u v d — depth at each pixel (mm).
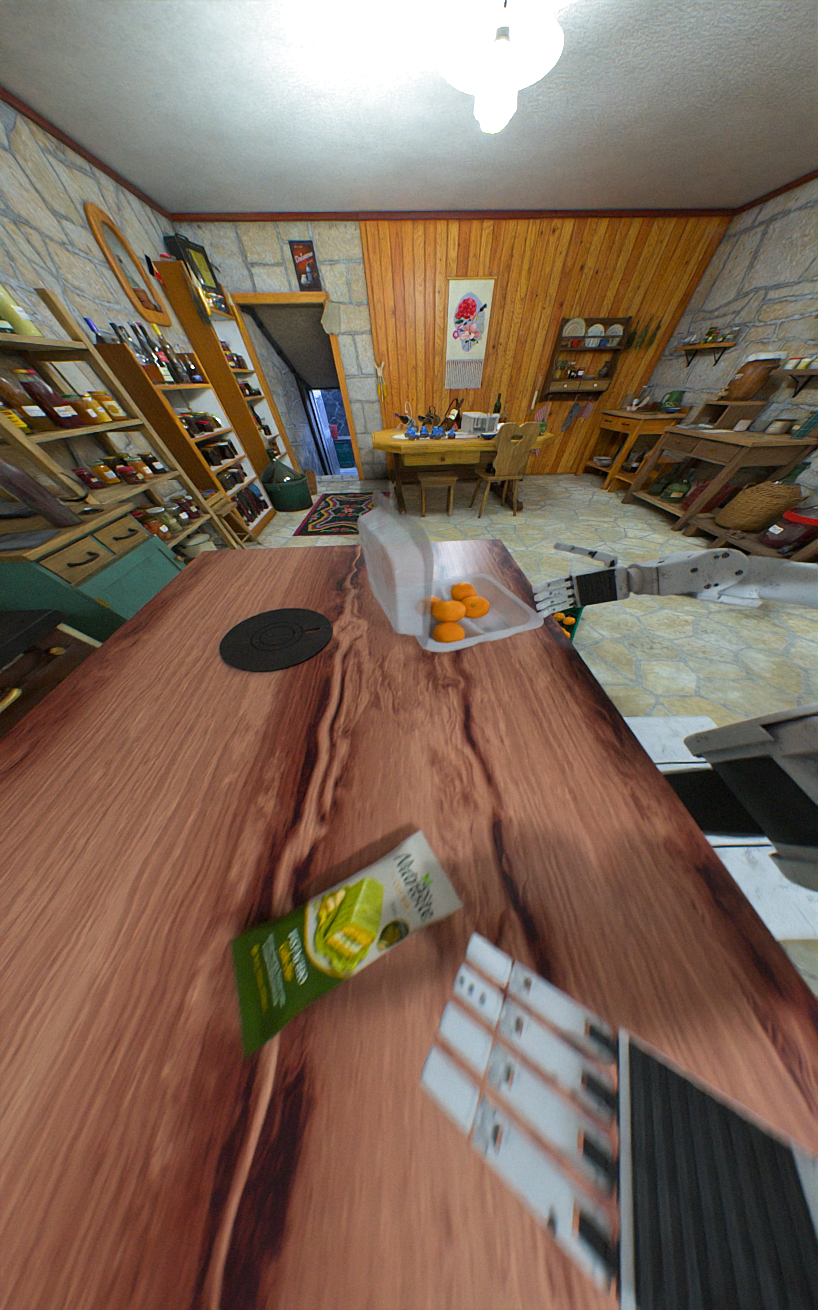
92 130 1429
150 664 498
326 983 218
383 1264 158
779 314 2085
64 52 1092
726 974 231
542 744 378
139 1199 171
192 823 317
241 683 463
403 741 385
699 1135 127
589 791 335
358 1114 190
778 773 354
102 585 1025
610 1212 167
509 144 1577
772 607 1688
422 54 1127
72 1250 162
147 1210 169
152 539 1246
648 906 262
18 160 1267
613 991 226
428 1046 209
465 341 2826
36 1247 162
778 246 2058
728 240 2349
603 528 2592
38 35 1037
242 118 1383
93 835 311
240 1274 157
